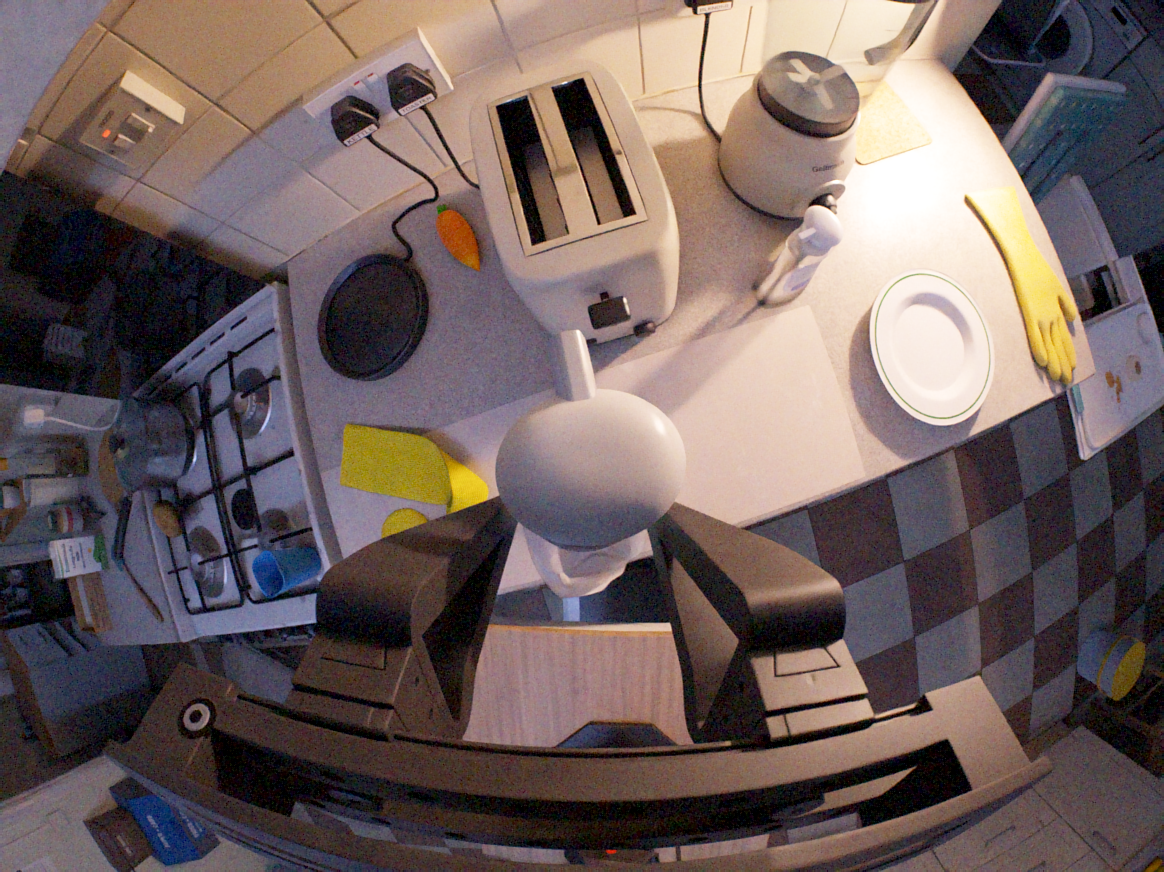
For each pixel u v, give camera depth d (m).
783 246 0.488
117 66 0.176
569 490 0.086
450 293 0.558
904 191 0.458
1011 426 1.170
